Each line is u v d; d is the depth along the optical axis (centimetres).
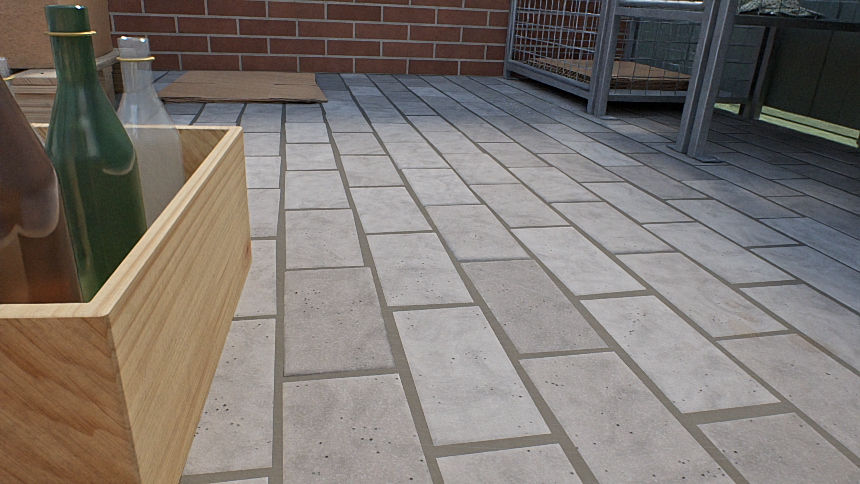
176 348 37.2
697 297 65.6
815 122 179.3
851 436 44.8
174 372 36.7
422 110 163.4
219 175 50.5
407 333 55.8
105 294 27.8
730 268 73.4
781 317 62.3
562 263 72.3
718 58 118.7
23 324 25.8
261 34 215.8
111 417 28.3
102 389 27.6
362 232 78.8
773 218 92.8
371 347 53.0
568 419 45.2
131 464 29.6
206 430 42.2
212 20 210.3
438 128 142.6
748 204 98.4
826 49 156.2
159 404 33.6
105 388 27.6
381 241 75.9
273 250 71.9
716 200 100.1
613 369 51.7
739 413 47.0
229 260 54.8
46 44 121.0
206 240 45.6
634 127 156.1
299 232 77.3
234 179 57.5
